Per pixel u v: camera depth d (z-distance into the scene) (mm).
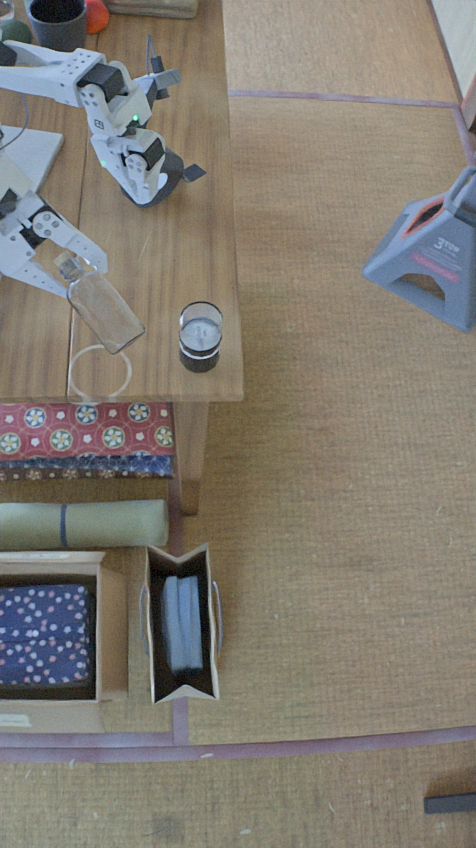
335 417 1568
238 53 2024
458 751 1305
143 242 873
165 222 888
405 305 1701
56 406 1344
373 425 1567
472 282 1606
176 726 1291
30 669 1152
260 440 1533
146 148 679
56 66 643
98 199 896
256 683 1335
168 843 1206
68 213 884
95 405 1349
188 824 1222
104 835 1203
